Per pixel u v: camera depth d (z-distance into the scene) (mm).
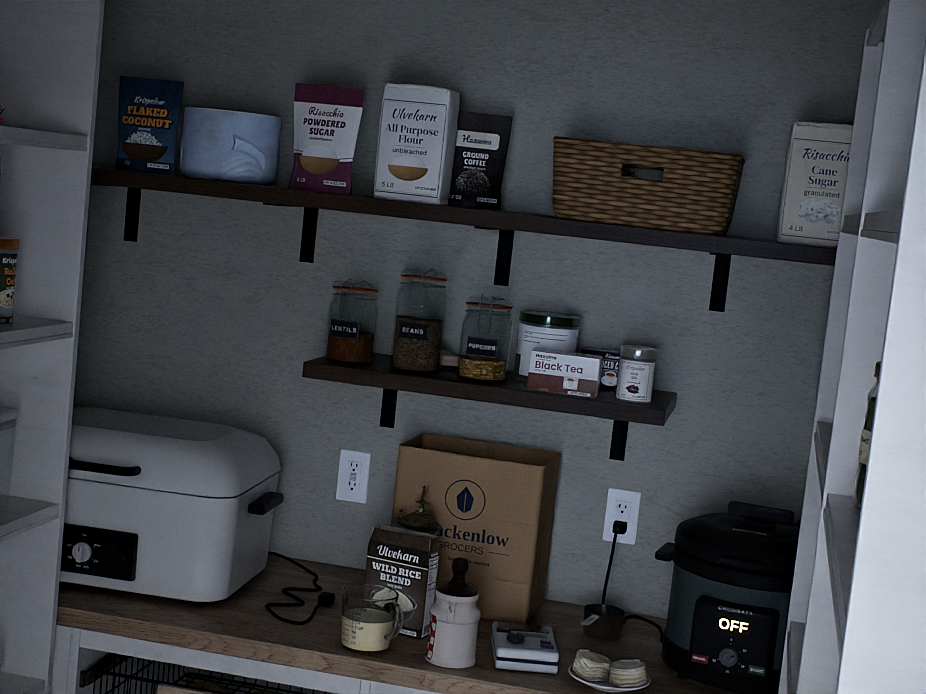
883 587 1139
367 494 3284
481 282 3188
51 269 2716
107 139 3346
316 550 3320
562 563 3201
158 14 3295
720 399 3099
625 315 3127
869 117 2385
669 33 3059
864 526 1139
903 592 1137
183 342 3347
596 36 3092
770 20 3014
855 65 2985
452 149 2972
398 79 3190
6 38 2697
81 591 2911
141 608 2843
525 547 2976
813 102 3009
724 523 2776
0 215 2729
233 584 2936
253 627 2799
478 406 3212
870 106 2384
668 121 3074
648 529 3155
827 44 2994
